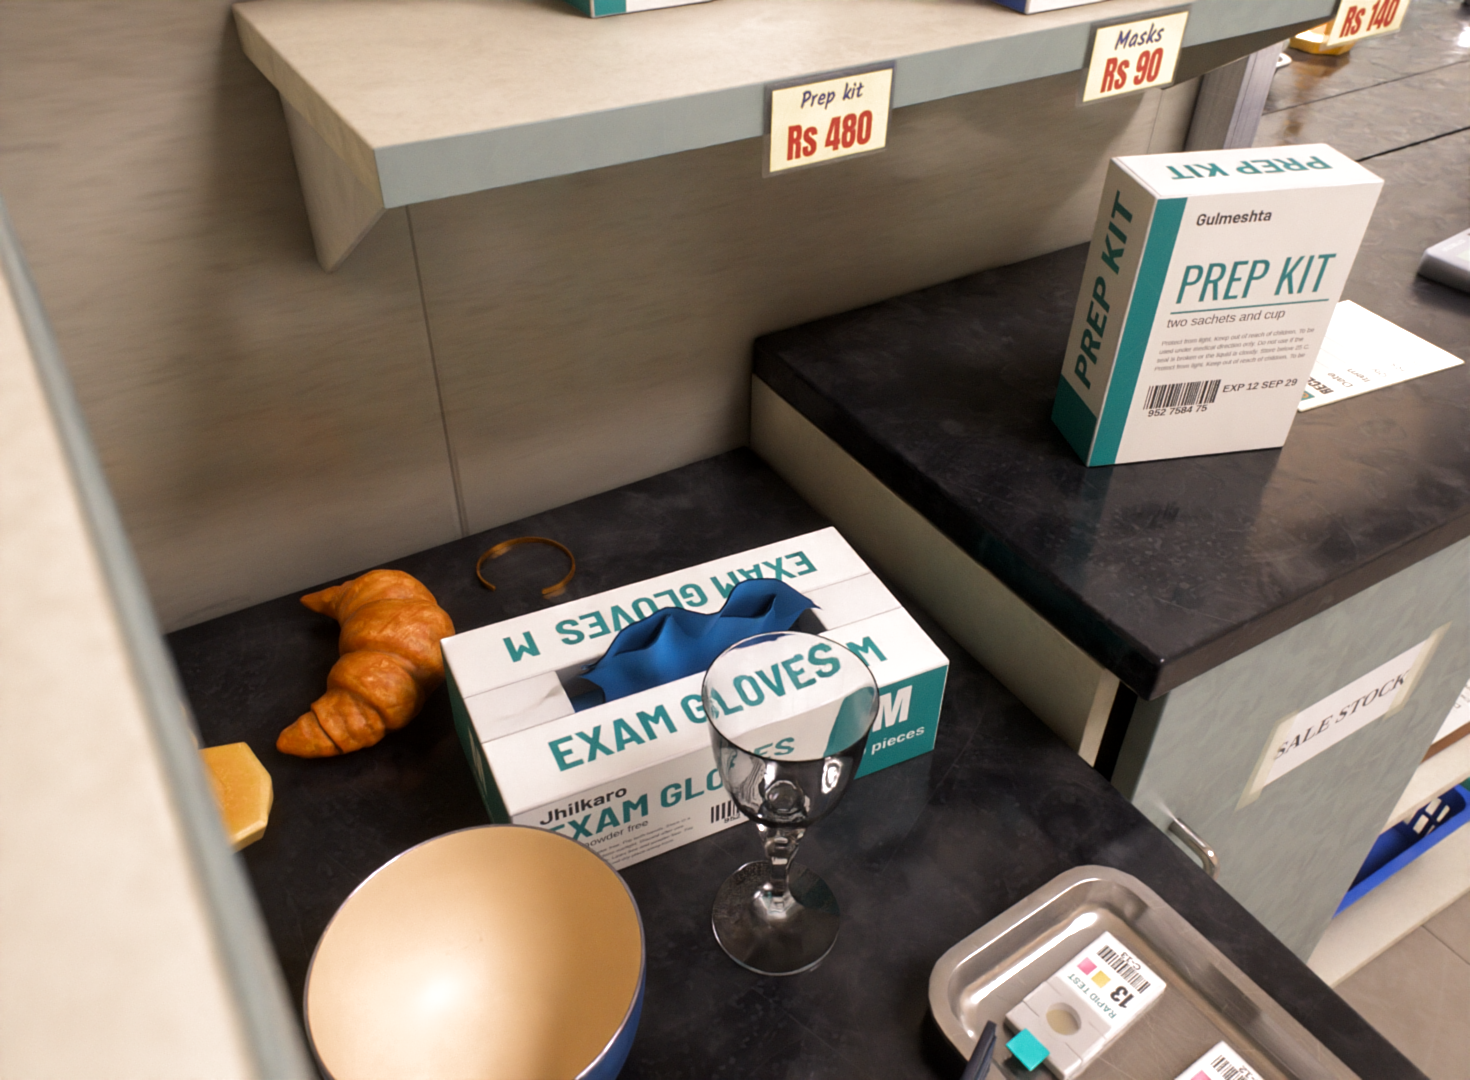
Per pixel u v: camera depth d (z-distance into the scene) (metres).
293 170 0.609
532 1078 0.493
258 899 0.570
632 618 0.627
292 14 0.542
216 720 0.658
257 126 0.589
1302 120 1.195
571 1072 0.490
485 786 0.584
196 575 0.706
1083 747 0.661
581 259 0.727
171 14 0.545
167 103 0.564
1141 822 0.618
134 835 0.071
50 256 0.573
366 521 0.748
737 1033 0.522
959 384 0.787
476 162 0.442
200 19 0.552
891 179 0.826
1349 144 1.145
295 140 0.586
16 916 0.066
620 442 0.824
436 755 0.642
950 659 0.709
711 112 0.484
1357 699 0.797
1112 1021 0.520
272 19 0.535
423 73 0.485
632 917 0.483
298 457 0.699
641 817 0.569
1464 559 0.756
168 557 0.691
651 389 0.813
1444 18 1.478
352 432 0.709
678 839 0.593
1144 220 0.620
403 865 0.497
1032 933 0.554
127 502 0.659
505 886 0.524
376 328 0.680
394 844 0.596
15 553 0.090
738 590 0.593
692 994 0.536
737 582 0.653
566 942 0.524
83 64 0.539
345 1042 0.473
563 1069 0.493
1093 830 0.613
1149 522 0.672
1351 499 0.694
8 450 0.101
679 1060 0.512
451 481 0.766
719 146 0.736
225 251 0.614
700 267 0.778
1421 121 1.196
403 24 0.536
